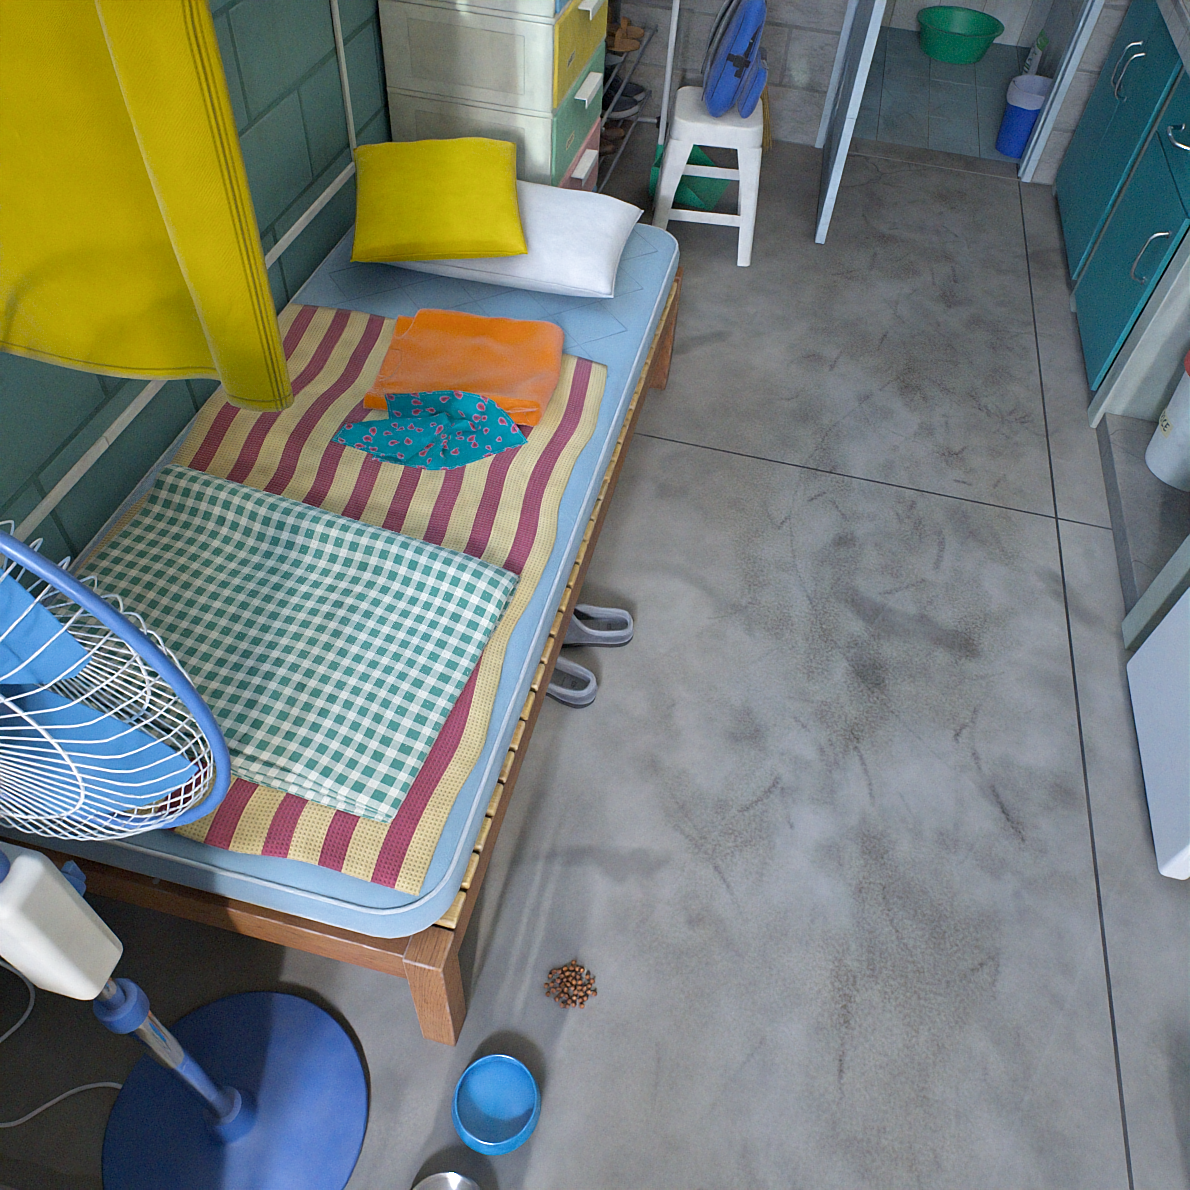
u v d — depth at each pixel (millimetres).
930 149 3749
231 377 1012
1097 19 3189
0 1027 1495
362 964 1333
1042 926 1701
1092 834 1827
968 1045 1561
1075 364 2846
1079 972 1651
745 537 2294
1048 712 2008
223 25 1657
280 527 1537
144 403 1653
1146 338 2426
